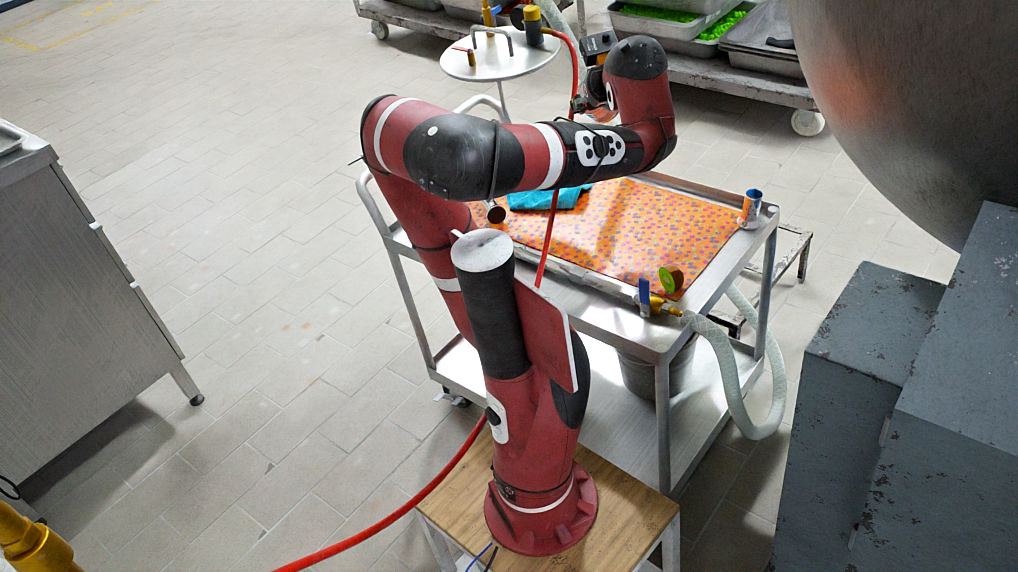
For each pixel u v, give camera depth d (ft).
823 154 9.039
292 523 6.146
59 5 18.911
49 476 6.925
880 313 2.900
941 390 2.299
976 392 2.257
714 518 5.632
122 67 14.851
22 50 16.589
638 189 5.573
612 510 4.280
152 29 16.381
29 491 6.822
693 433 5.623
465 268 3.006
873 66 2.955
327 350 7.677
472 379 6.373
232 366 7.711
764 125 9.732
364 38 14.134
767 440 6.085
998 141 2.757
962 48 2.535
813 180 8.671
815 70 3.466
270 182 10.490
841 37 3.045
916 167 3.249
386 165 3.104
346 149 10.900
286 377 7.463
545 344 3.189
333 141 11.149
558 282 4.915
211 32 15.664
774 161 9.079
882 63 2.896
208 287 8.811
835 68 3.229
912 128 3.033
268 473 6.583
